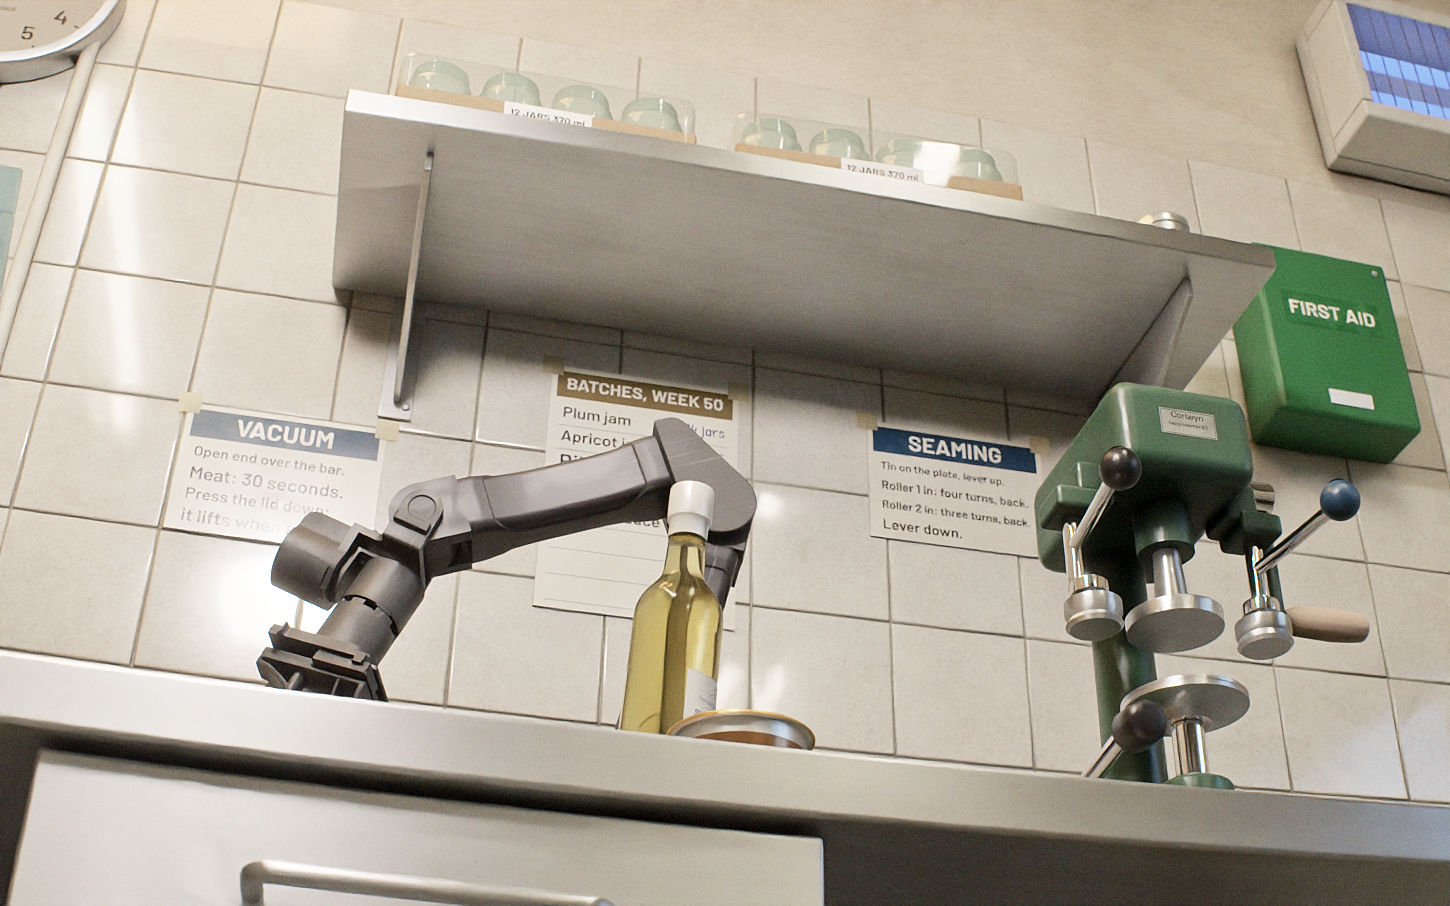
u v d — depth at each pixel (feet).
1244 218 7.503
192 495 5.663
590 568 5.852
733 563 4.786
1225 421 4.542
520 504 4.832
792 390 6.447
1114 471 4.107
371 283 6.208
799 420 6.381
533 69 7.031
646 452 4.938
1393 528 6.747
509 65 7.016
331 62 6.819
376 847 2.899
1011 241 5.936
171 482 5.683
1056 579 6.256
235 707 2.934
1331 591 6.507
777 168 5.724
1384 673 6.357
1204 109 7.850
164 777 2.878
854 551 6.131
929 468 6.384
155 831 2.825
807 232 5.924
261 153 6.498
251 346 6.033
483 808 2.980
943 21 7.760
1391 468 6.916
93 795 2.832
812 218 5.862
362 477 5.844
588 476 4.909
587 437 6.129
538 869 2.943
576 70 7.080
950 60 7.628
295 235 6.330
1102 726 4.574
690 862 3.010
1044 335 6.382
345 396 6.009
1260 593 4.504
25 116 6.350
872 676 5.878
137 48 6.644
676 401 6.295
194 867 2.808
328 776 2.969
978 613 6.106
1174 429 4.486
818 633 5.922
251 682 5.386
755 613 5.910
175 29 6.739
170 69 6.623
